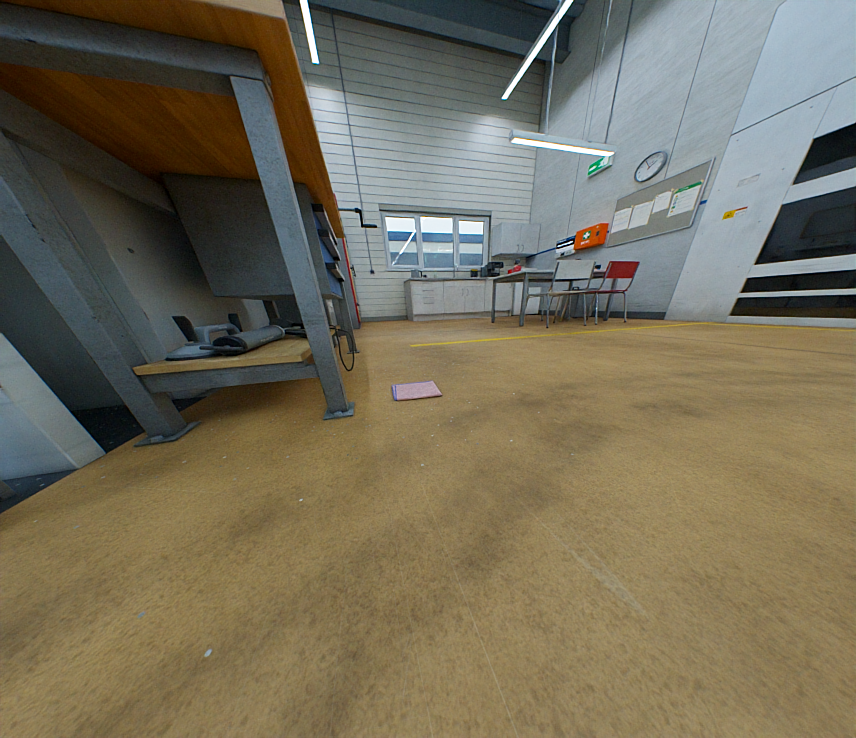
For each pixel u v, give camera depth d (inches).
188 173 24.57
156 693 6.60
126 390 18.10
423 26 110.86
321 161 23.40
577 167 132.45
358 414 23.42
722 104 80.05
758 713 5.93
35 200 13.97
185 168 23.71
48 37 11.44
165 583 9.30
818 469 13.96
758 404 22.37
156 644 7.58
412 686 6.56
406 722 5.99
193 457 17.40
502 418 21.52
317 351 20.57
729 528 10.64
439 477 14.46
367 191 142.71
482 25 114.50
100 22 11.64
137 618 8.25
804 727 5.72
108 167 19.06
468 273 178.18
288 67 14.23
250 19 11.83
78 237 21.91
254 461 16.67
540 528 10.97
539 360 42.06
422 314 161.67
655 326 83.99
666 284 103.18
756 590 8.39
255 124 14.31
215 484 14.57
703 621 7.64
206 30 12.22
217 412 25.13
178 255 31.71
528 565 9.45
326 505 12.71
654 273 106.66
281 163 15.28
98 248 22.52
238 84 13.52
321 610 8.29
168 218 31.13
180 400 29.05
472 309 166.95
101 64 12.52
